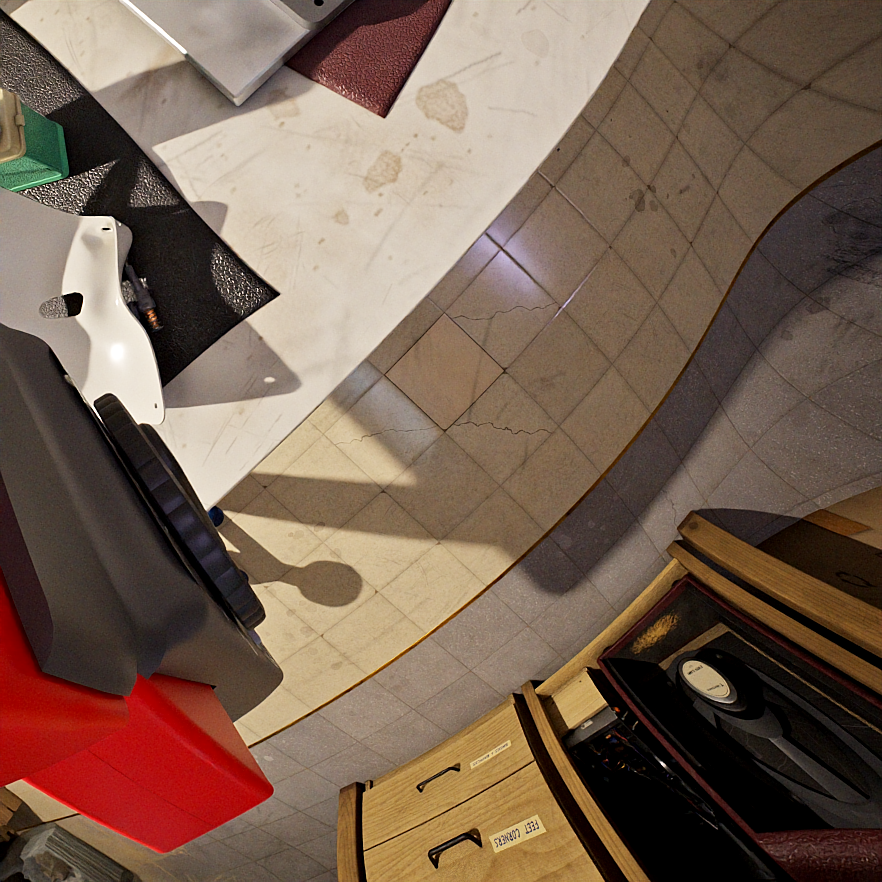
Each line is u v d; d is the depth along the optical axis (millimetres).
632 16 225
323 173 283
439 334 1033
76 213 319
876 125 734
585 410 951
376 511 1074
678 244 873
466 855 670
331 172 282
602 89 910
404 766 1037
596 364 943
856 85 739
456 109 262
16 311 314
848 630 559
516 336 991
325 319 285
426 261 270
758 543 799
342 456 1091
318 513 1106
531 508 984
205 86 298
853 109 740
